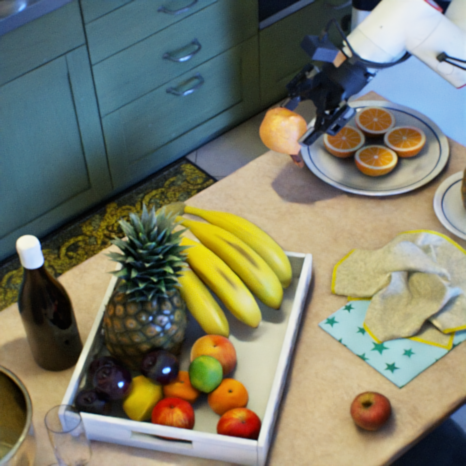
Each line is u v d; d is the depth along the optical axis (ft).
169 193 10.756
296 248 6.442
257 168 6.892
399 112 7.115
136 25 9.219
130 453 5.567
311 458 5.515
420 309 6.001
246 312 5.778
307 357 5.925
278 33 10.565
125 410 5.600
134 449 5.582
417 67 8.962
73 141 9.628
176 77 9.978
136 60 9.482
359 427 5.625
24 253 5.226
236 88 10.706
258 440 5.568
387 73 9.060
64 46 8.825
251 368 5.862
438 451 6.312
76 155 9.767
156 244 5.195
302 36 10.894
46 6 8.345
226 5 9.816
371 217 6.586
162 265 5.378
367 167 6.651
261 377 5.821
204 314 5.737
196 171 10.936
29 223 9.873
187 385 5.632
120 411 5.709
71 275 6.360
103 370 5.553
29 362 5.961
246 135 11.308
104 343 5.829
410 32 5.712
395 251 6.196
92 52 9.073
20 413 5.376
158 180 10.868
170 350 5.696
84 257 10.249
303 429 5.628
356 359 5.906
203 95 10.433
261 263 5.806
